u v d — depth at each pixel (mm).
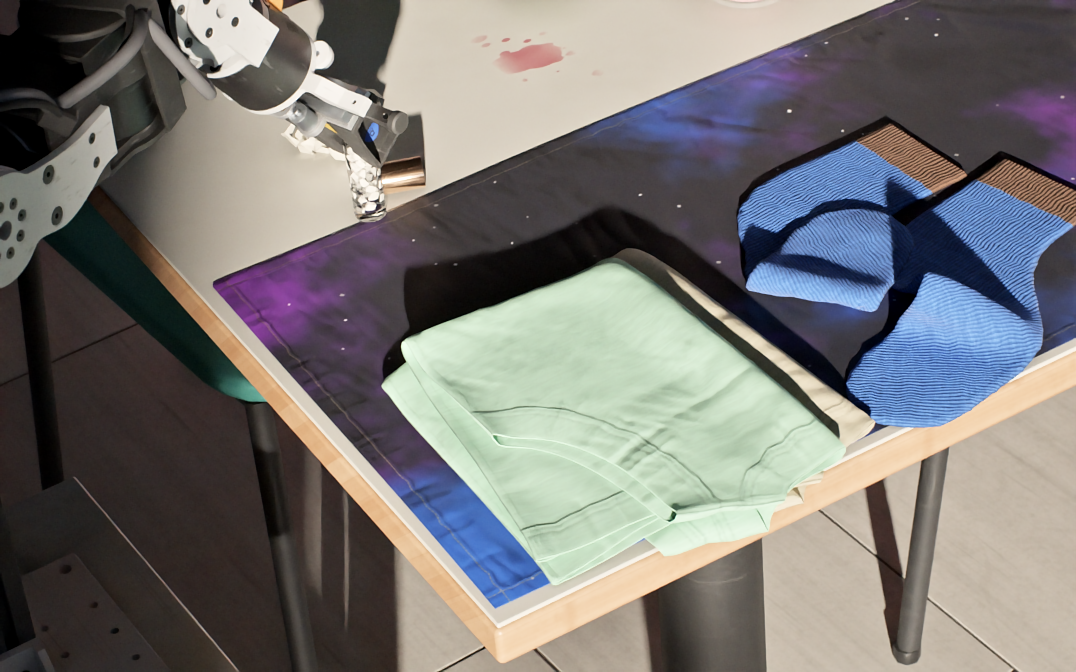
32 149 1388
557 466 1493
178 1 1483
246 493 2639
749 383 1519
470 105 1793
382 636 2476
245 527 2602
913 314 1560
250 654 2470
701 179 1709
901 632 2387
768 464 1474
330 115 1586
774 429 1493
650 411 1514
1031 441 2617
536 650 2449
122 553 1882
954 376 1540
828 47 1814
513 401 1529
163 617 1830
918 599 2358
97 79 1371
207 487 2650
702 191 1699
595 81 1804
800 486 1485
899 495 2571
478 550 1462
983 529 2528
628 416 1512
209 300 1651
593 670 2424
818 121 1749
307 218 1709
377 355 1597
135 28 1396
